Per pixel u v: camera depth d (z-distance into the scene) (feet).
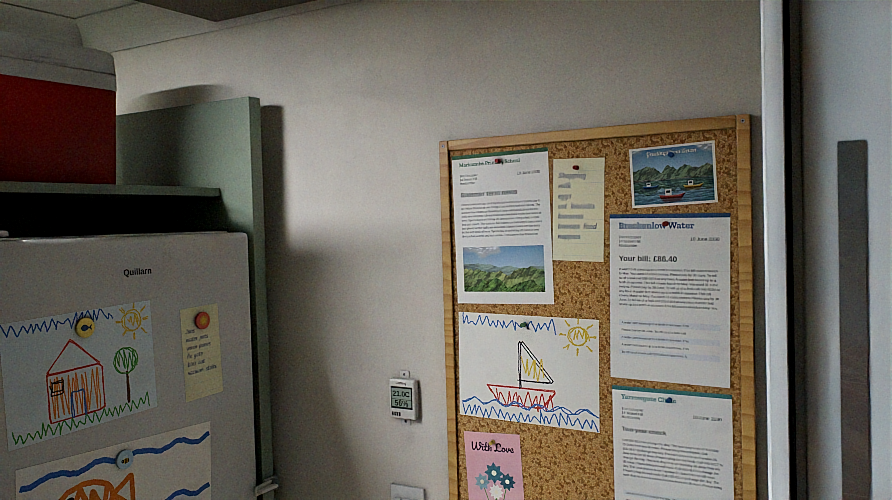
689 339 4.521
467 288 5.245
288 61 6.003
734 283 4.387
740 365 4.379
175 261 5.249
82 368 4.656
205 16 6.173
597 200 4.766
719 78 4.419
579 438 4.891
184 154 6.206
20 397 4.334
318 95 5.869
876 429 1.699
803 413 1.789
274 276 6.164
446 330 5.323
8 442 4.274
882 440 1.693
